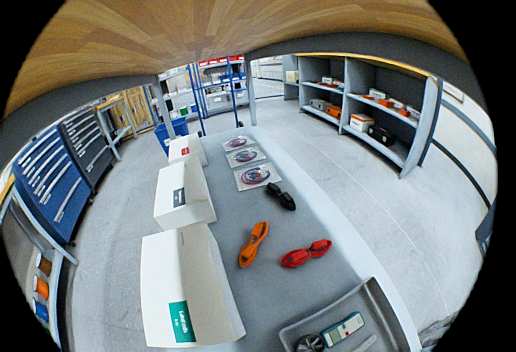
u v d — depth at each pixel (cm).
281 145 149.4
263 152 89.0
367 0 5.0
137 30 11.7
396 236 58.7
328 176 107.4
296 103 274.7
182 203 48.1
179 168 64.7
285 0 11.4
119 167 167.0
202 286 26.1
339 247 41.0
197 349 21.9
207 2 10.8
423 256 40.4
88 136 114.2
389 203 77.2
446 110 75.2
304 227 49.3
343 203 86.4
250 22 22.1
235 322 22.9
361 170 107.2
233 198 64.1
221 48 52.0
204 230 37.2
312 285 34.0
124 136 256.0
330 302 28.8
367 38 16.8
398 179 91.3
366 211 77.9
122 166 167.3
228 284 36.4
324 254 40.5
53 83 6.5
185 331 18.2
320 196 58.6
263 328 26.9
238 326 23.2
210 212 52.2
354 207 82.3
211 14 15.3
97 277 55.3
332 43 26.9
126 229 88.1
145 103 237.6
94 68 15.2
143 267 29.0
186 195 50.9
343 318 23.8
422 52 6.7
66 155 75.1
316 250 42.1
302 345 20.4
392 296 22.1
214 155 93.1
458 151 68.8
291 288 34.6
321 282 34.0
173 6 9.4
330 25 19.4
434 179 78.0
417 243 48.5
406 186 83.6
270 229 50.8
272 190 60.7
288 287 35.0
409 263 43.1
